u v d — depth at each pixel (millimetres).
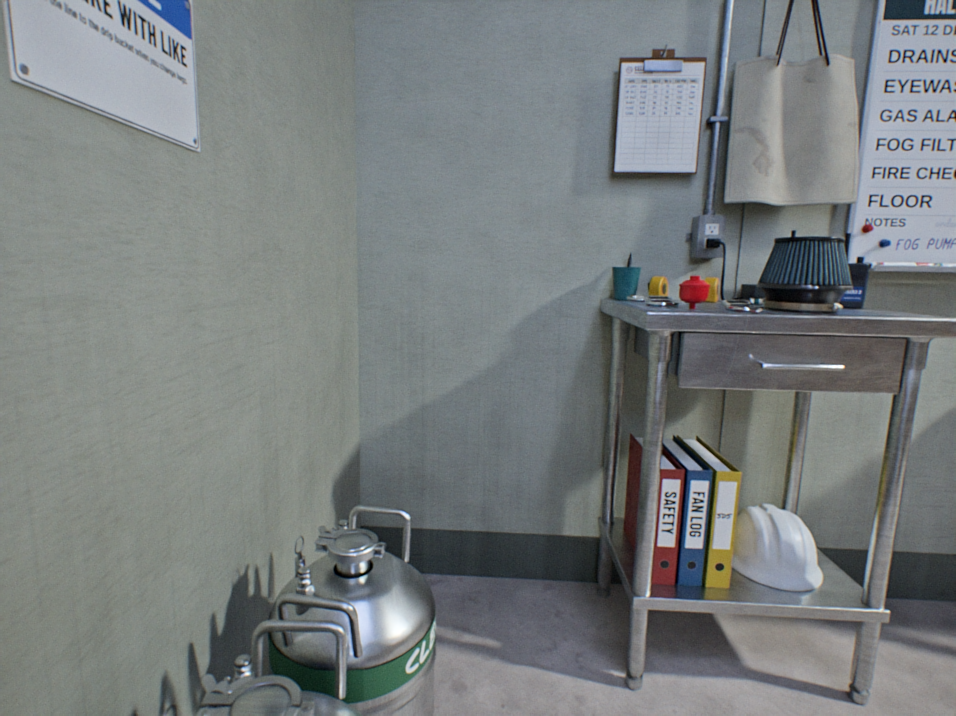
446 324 1565
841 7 1370
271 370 955
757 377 1101
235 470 828
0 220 419
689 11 1392
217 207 751
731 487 1205
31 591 458
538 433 1602
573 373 1566
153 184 607
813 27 1381
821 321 1055
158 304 623
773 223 1465
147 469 611
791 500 1509
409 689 735
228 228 784
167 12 621
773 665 1336
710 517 1229
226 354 789
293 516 1086
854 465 1561
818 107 1357
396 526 1679
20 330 440
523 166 1480
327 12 1211
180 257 665
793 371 1094
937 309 1477
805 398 1459
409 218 1521
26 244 443
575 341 1550
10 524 436
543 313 1543
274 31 926
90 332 518
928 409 1522
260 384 911
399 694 723
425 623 761
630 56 1418
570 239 1504
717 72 1412
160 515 639
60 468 486
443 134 1478
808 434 1554
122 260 560
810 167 1383
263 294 912
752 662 1345
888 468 1136
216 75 738
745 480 1588
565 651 1370
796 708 1207
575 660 1339
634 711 1189
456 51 1441
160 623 644
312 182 1144
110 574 555
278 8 940
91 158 512
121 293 560
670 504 1220
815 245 1072
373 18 1440
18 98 432
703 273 1498
